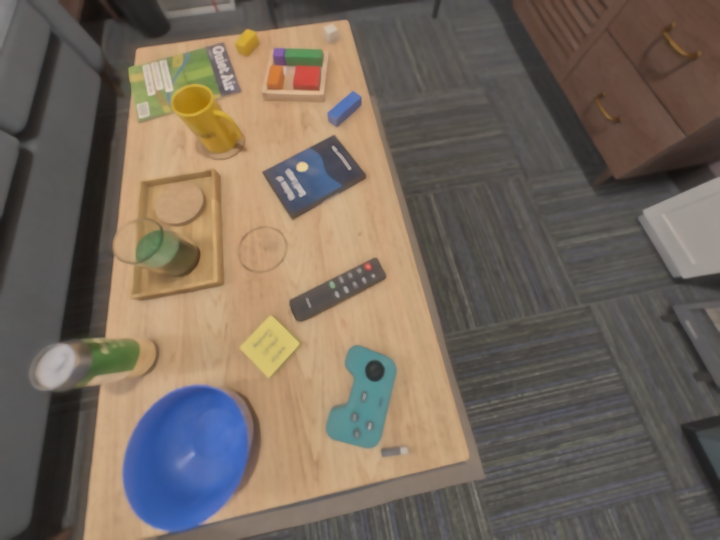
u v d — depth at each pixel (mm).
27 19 773
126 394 388
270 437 369
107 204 1017
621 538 689
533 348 840
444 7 1383
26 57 750
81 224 990
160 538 693
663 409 783
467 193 1023
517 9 1150
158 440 342
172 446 351
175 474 338
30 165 732
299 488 350
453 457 360
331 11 1378
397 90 1197
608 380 809
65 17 908
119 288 439
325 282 419
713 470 709
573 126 1125
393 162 1071
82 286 914
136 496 298
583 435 763
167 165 517
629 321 865
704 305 767
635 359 828
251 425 336
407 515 707
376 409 356
